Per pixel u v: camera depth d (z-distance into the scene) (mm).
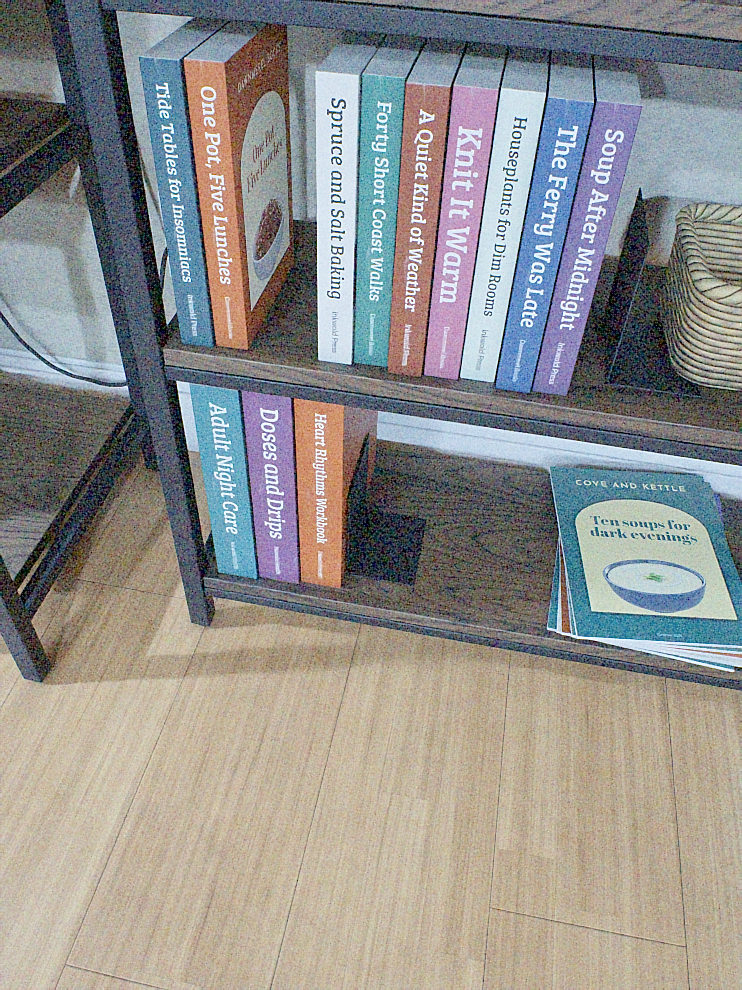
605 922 756
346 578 923
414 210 570
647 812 836
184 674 937
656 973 725
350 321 652
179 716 897
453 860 794
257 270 681
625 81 531
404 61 542
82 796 825
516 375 653
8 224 1012
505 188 554
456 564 945
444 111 518
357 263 618
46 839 792
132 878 769
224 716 899
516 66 544
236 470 796
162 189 596
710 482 1069
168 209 607
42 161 750
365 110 535
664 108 773
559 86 516
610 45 462
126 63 841
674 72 749
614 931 750
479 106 516
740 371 656
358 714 908
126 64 842
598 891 776
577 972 724
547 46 469
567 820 827
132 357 1032
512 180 549
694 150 794
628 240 676
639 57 464
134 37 821
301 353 692
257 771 854
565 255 576
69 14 505
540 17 460
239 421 748
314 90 825
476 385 669
